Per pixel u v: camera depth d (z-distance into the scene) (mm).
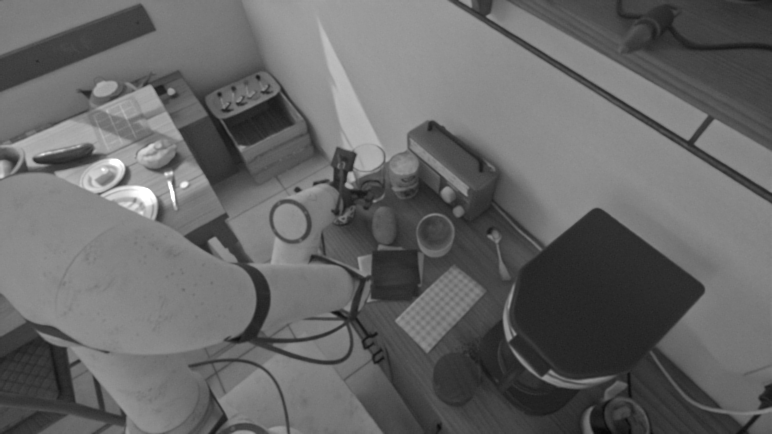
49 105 1952
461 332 887
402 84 1171
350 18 1226
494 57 805
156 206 1293
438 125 986
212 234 1362
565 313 568
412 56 1050
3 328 1113
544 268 607
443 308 917
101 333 316
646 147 630
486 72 847
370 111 1470
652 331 547
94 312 310
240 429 609
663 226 679
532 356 547
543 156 835
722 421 765
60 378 1326
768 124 309
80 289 308
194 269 346
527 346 555
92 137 1518
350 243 1027
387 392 1665
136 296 315
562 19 409
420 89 1102
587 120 697
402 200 1092
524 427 779
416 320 904
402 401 1643
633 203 707
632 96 606
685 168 595
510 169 952
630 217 728
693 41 361
